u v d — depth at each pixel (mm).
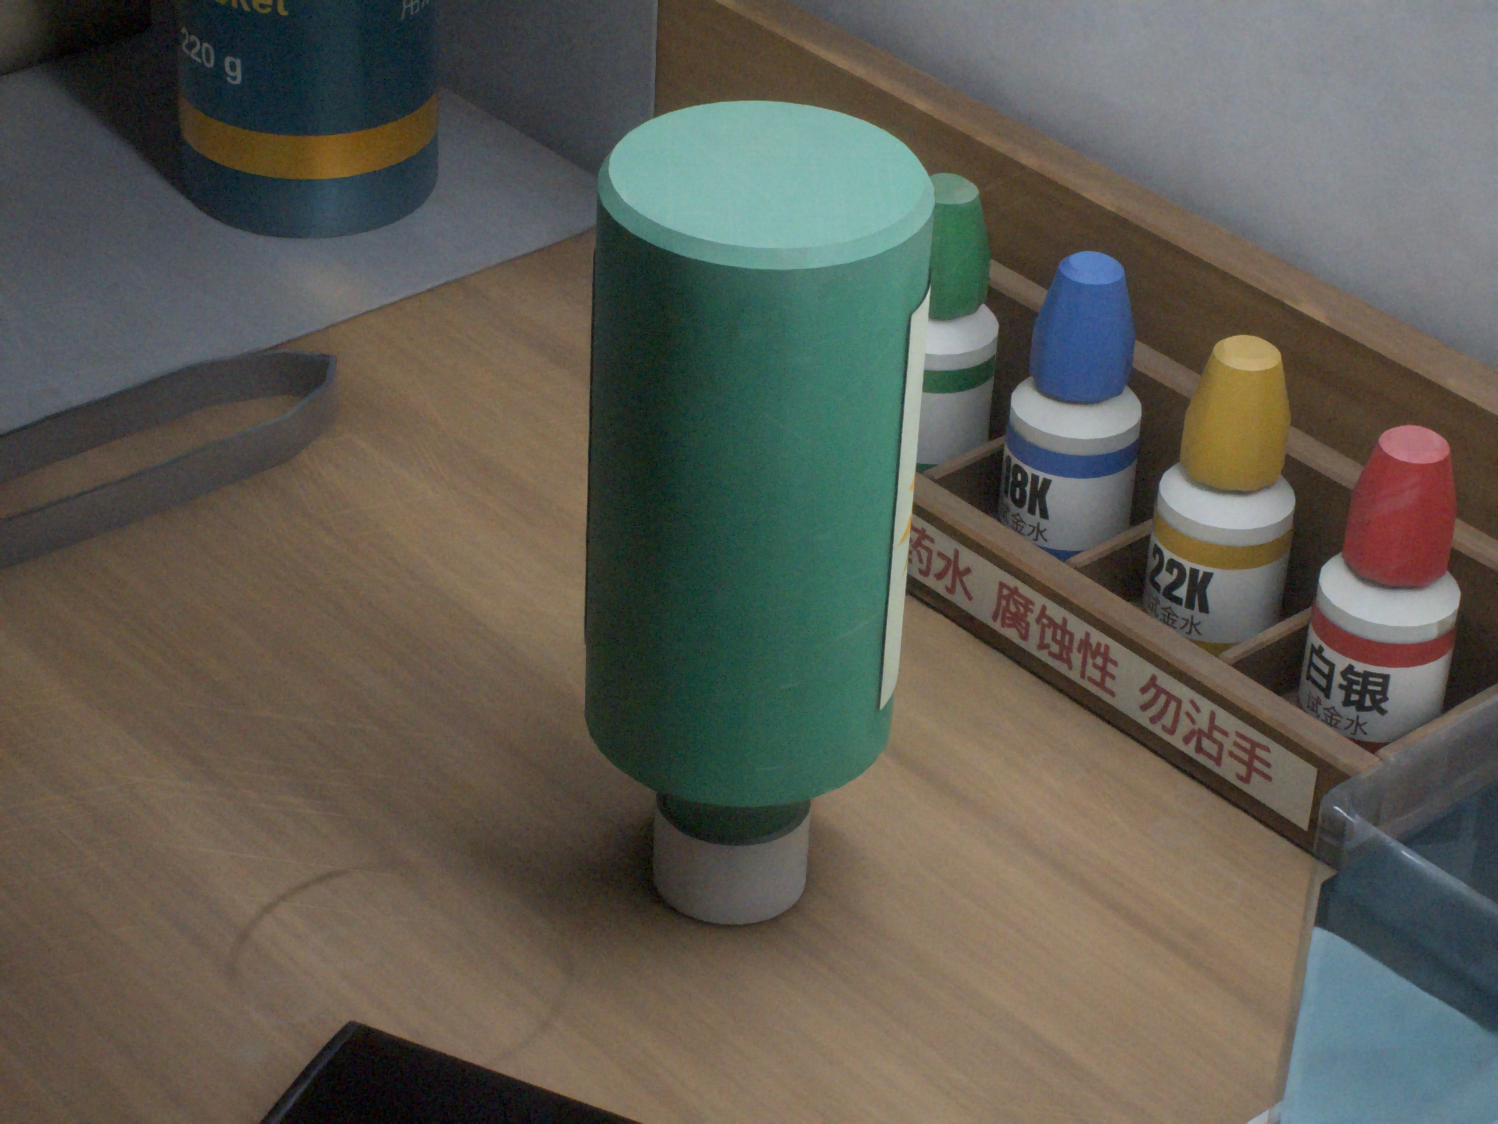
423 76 926
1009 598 780
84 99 991
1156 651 750
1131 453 785
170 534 815
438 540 818
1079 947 707
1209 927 714
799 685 659
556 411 867
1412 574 719
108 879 711
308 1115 642
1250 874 729
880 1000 691
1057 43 844
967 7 864
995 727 767
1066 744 763
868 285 617
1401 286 787
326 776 742
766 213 618
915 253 624
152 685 766
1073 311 766
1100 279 764
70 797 733
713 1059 675
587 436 858
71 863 715
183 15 913
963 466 807
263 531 818
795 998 691
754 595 645
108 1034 673
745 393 622
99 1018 677
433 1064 655
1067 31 840
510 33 975
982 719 770
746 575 643
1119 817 743
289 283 911
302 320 895
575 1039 678
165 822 727
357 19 899
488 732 758
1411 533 713
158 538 813
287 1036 675
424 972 692
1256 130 804
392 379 876
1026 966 702
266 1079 665
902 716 769
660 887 712
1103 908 718
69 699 761
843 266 611
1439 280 778
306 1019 679
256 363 861
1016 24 853
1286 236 809
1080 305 765
